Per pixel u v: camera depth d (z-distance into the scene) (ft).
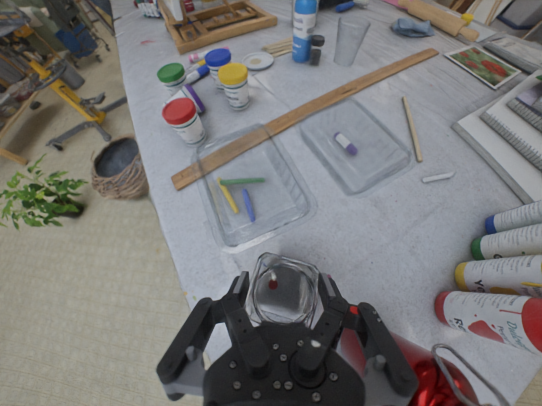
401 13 1.828
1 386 2.340
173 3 1.123
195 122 0.931
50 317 2.778
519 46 1.434
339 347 0.654
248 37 1.604
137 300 2.893
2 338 2.624
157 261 3.146
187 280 0.781
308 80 1.278
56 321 2.751
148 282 3.007
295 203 0.898
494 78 1.276
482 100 1.169
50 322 2.742
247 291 0.532
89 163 4.175
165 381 0.232
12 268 3.171
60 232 3.463
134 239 3.327
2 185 4.160
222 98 1.242
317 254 0.798
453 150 0.985
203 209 0.913
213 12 1.848
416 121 1.086
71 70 5.302
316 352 0.251
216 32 1.527
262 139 1.044
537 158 0.828
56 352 2.541
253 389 0.220
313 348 0.258
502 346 0.584
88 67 6.378
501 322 0.403
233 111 1.184
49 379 2.368
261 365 0.234
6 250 3.347
